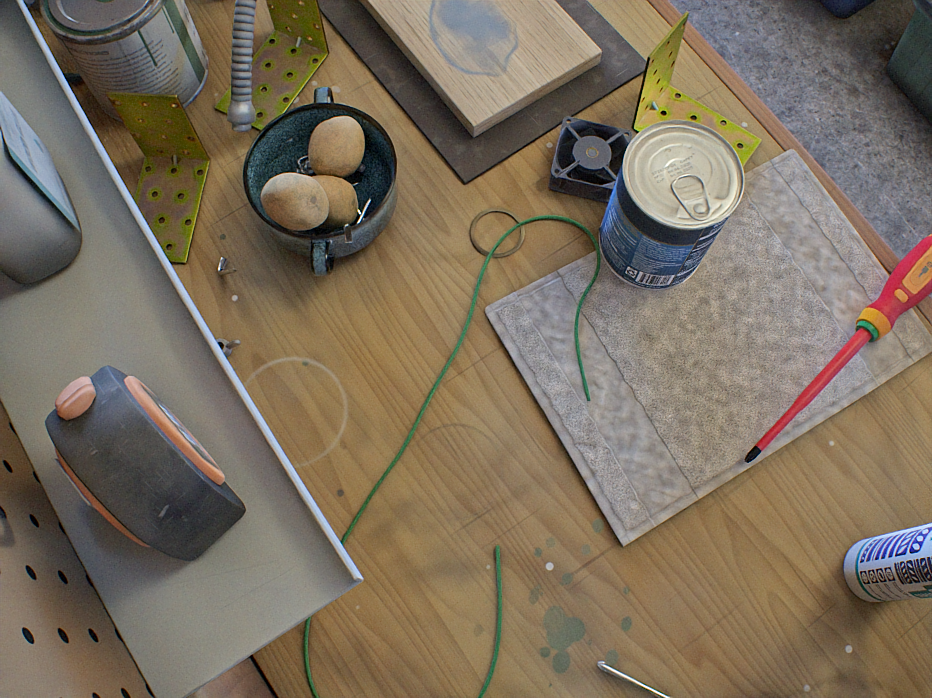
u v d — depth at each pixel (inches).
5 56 15.79
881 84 71.63
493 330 26.42
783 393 25.71
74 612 11.46
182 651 12.49
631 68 29.30
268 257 27.07
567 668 23.39
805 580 24.19
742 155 28.06
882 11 74.23
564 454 25.26
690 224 22.60
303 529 13.10
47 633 10.23
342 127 25.43
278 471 13.37
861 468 25.23
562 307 26.46
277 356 26.06
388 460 25.13
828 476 25.14
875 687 23.23
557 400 25.55
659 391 25.68
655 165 23.16
